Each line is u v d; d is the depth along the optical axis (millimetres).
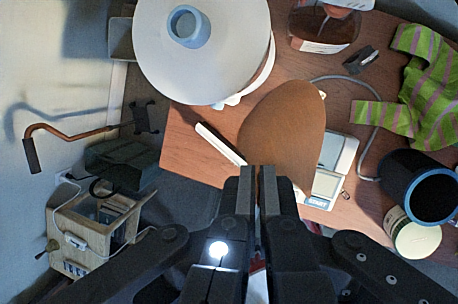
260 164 123
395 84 456
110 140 1525
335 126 510
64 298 61
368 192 531
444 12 342
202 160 610
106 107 1449
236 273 59
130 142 1573
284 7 467
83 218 1239
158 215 1762
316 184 504
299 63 492
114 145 1470
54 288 1300
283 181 107
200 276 59
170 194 1683
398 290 54
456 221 484
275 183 100
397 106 429
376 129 484
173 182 1649
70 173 1319
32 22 824
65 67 1058
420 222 388
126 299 65
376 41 443
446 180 398
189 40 247
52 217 1194
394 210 512
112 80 1410
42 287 1350
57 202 1292
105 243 1155
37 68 921
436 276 1378
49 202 1232
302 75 497
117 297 63
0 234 977
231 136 573
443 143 440
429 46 369
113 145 1466
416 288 53
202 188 1607
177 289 81
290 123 167
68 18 973
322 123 204
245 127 292
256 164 131
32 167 783
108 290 63
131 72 1492
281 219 80
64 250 1247
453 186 377
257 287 733
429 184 456
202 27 244
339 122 506
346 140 465
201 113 575
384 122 467
